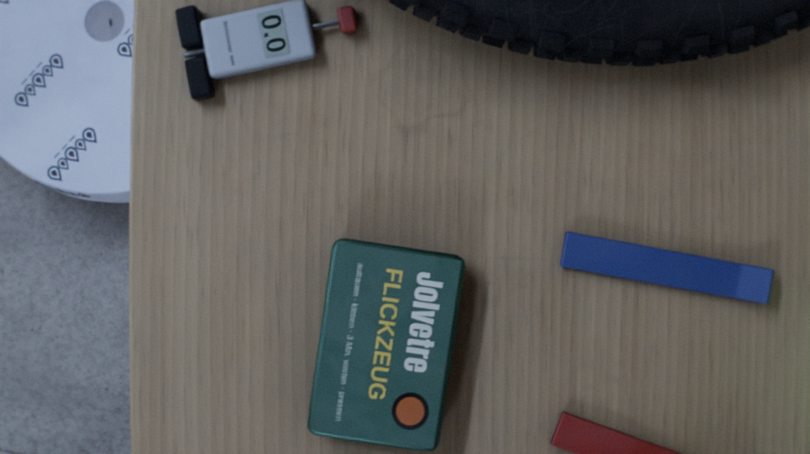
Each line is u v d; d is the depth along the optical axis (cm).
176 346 62.0
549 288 62.0
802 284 62.0
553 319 62.0
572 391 62.0
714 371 62.0
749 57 62.0
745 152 62.0
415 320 59.8
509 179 62.0
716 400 62.0
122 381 150.0
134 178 62.0
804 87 62.0
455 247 62.0
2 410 150.0
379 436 59.8
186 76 62.0
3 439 150.0
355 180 62.0
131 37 132.0
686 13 57.6
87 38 132.1
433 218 62.0
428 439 59.8
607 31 57.6
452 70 62.0
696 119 62.0
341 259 59.8
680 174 62.0
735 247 62.0
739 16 57.8
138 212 62.0
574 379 62.0
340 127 62.0
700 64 62.0
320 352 59.9
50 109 132.0
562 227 62.0
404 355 59.8
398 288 59.8
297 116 62.0
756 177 62.0
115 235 150.0
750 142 62.0
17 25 132.0
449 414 62.0
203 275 62.0
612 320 62.0
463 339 62.0
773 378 62.0
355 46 62.0
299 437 62.0
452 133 62.0
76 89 132.0
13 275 150.0
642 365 62.0
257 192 62.0
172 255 62.0
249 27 60.8
